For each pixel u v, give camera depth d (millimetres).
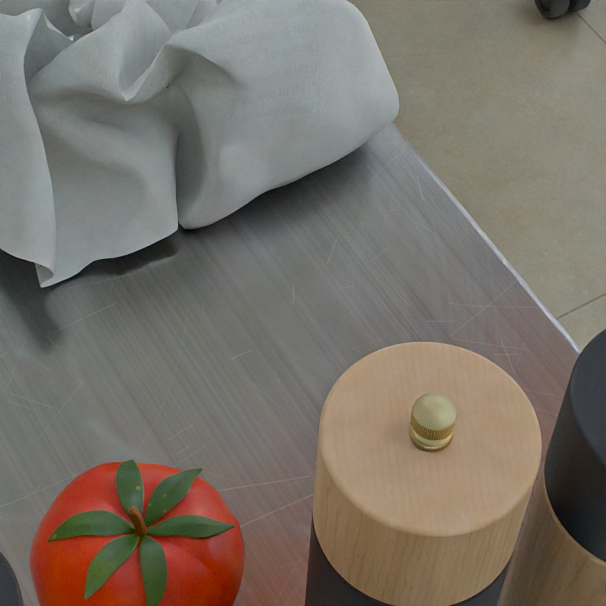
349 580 371
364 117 536
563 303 1579
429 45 1780
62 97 507
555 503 382
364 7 1811
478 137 1703
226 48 493
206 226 536
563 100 1739
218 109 505
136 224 521
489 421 356
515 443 353
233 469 482
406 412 357
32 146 492
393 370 363
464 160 1684
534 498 405
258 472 482
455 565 353
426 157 1684
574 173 1678
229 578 427
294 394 499
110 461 482
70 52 495
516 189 1663
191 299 518
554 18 1812
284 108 514
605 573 381
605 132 1714
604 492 358
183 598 415
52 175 529
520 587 425
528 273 1600
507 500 345
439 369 364
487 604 385
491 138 1703
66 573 416
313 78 515
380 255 532
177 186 541
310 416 494
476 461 350
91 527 419
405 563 352
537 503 399
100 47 489
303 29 508
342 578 375
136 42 501
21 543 466
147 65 515
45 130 510
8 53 486
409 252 533
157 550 417
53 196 530
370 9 1810
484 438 354
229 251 530
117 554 415
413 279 526
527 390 503
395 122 1711
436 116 1718
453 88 1743
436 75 1754
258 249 531
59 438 487
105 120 519
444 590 362
